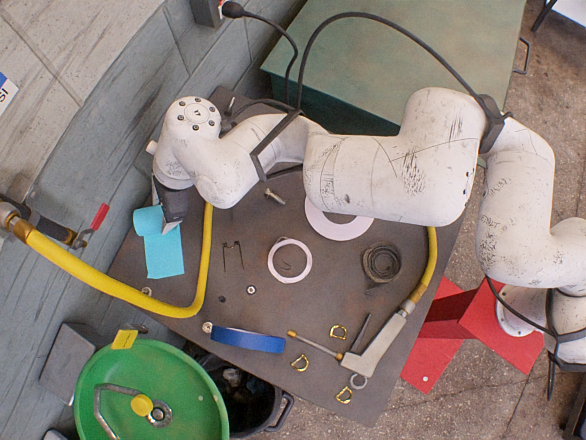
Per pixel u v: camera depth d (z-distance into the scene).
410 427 1.476
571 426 1.304
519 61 1.959
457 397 1.505
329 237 0.763
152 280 0.746
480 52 0.883
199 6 0.598
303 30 0.893
